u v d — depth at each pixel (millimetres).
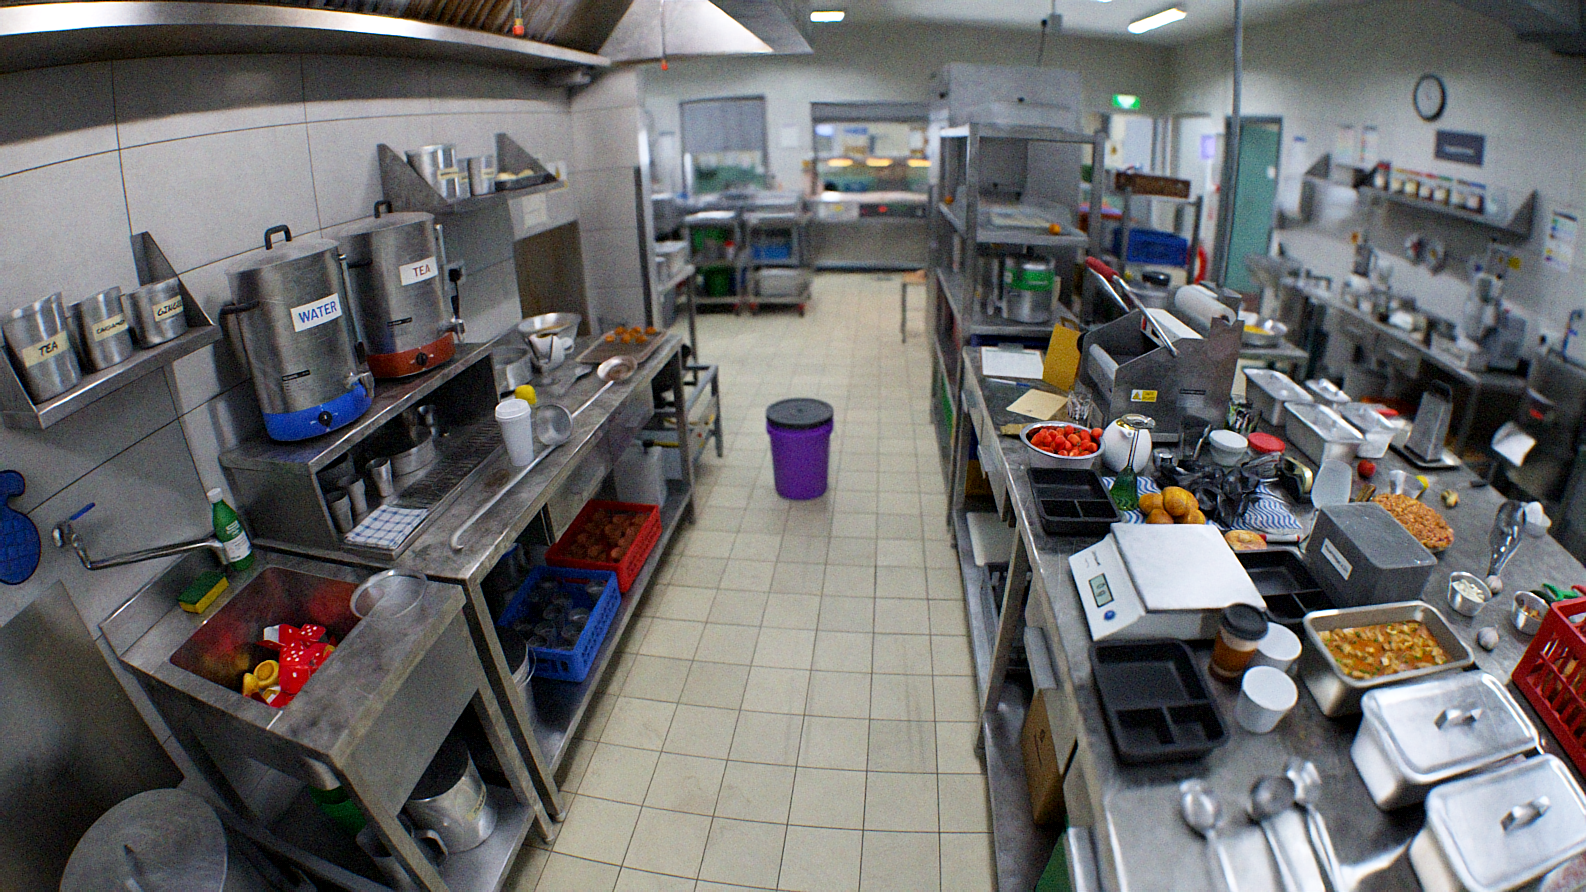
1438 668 669
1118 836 662
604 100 2911
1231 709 813
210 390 1178
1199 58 5755
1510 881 345
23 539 661
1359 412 1529
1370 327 2934
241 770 1170
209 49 972
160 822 688
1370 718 629
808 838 1534
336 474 1419
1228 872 567
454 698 1131
